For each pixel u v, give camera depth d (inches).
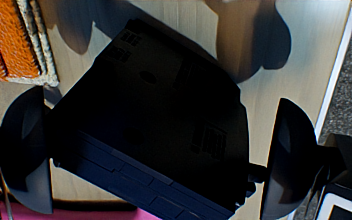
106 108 3.69
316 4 5.03
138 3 5.61
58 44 6.43
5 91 7.47
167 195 3.58
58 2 5.90
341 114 36.53
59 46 6.45
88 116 3.46
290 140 3.28
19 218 9.27
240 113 5.31
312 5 5.05
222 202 3.55
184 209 3.68
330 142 3.79
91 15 5.92
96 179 3.67
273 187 3.25
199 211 3.63
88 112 3.62
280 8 5.18
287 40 5.46
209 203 3.52
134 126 3.71
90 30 6.10
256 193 7.74
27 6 5.71
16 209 9.45
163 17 5.66
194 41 5.81
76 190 9.15
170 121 4.11
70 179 8.91
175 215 3.76
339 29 5.18
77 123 3.42
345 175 2.79
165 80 4.75
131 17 5.78
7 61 6.11
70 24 6.11
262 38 5.52
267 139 6.74
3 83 7.34
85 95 3.79
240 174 4.17
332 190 2.67
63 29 6.21
